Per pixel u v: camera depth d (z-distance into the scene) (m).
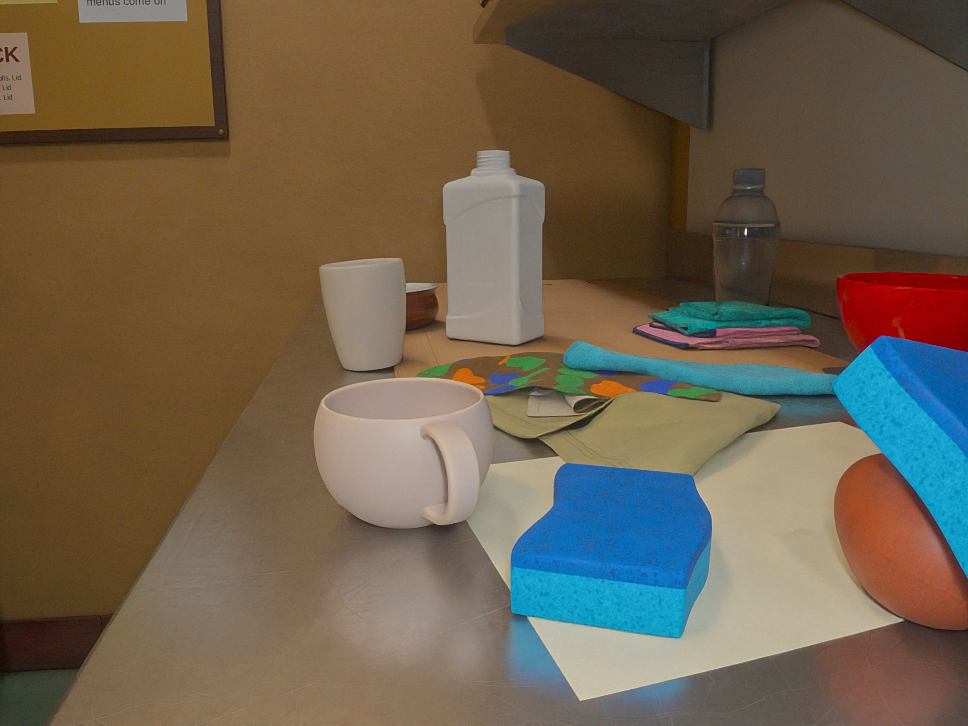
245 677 0.231
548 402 0.542
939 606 0.231
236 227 1.460
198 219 1.445
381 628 0.259
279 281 1.497
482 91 1.474
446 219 0.775
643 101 1.349
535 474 0.407
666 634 0.248
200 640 0.251
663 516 0.287
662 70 1.341
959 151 0.768
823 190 1.024
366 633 0.256
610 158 1.545
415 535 0.334
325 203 1.476
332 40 1.408
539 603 0.260
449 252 0.784
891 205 0.884
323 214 1.481
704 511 0.291
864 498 0.257
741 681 0.225
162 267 1.454
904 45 0.840
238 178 1.439
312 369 0.682
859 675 0.226
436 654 0.243
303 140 1.442
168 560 0.310
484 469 0.340
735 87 1.260
